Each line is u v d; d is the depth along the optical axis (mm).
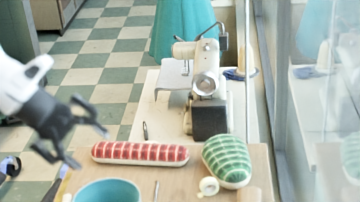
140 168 1661
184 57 2163
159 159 1634
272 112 2338
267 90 2517
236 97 2291
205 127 1966
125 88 4050
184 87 2158
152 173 1634
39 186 3056
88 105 970
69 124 969
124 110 3755
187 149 1734
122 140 3417
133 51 4656
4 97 926
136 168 1663
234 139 1622
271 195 1503
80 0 5620
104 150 1669
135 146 1664
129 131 3506
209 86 1893
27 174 3167
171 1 3051
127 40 4888
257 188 1468
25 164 3260
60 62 4564
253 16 3502
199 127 1968
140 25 5201
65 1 5118
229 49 4088
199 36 2203
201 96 1964
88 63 4504
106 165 1689
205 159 1595
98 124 983
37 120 944
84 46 4838
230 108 2123
